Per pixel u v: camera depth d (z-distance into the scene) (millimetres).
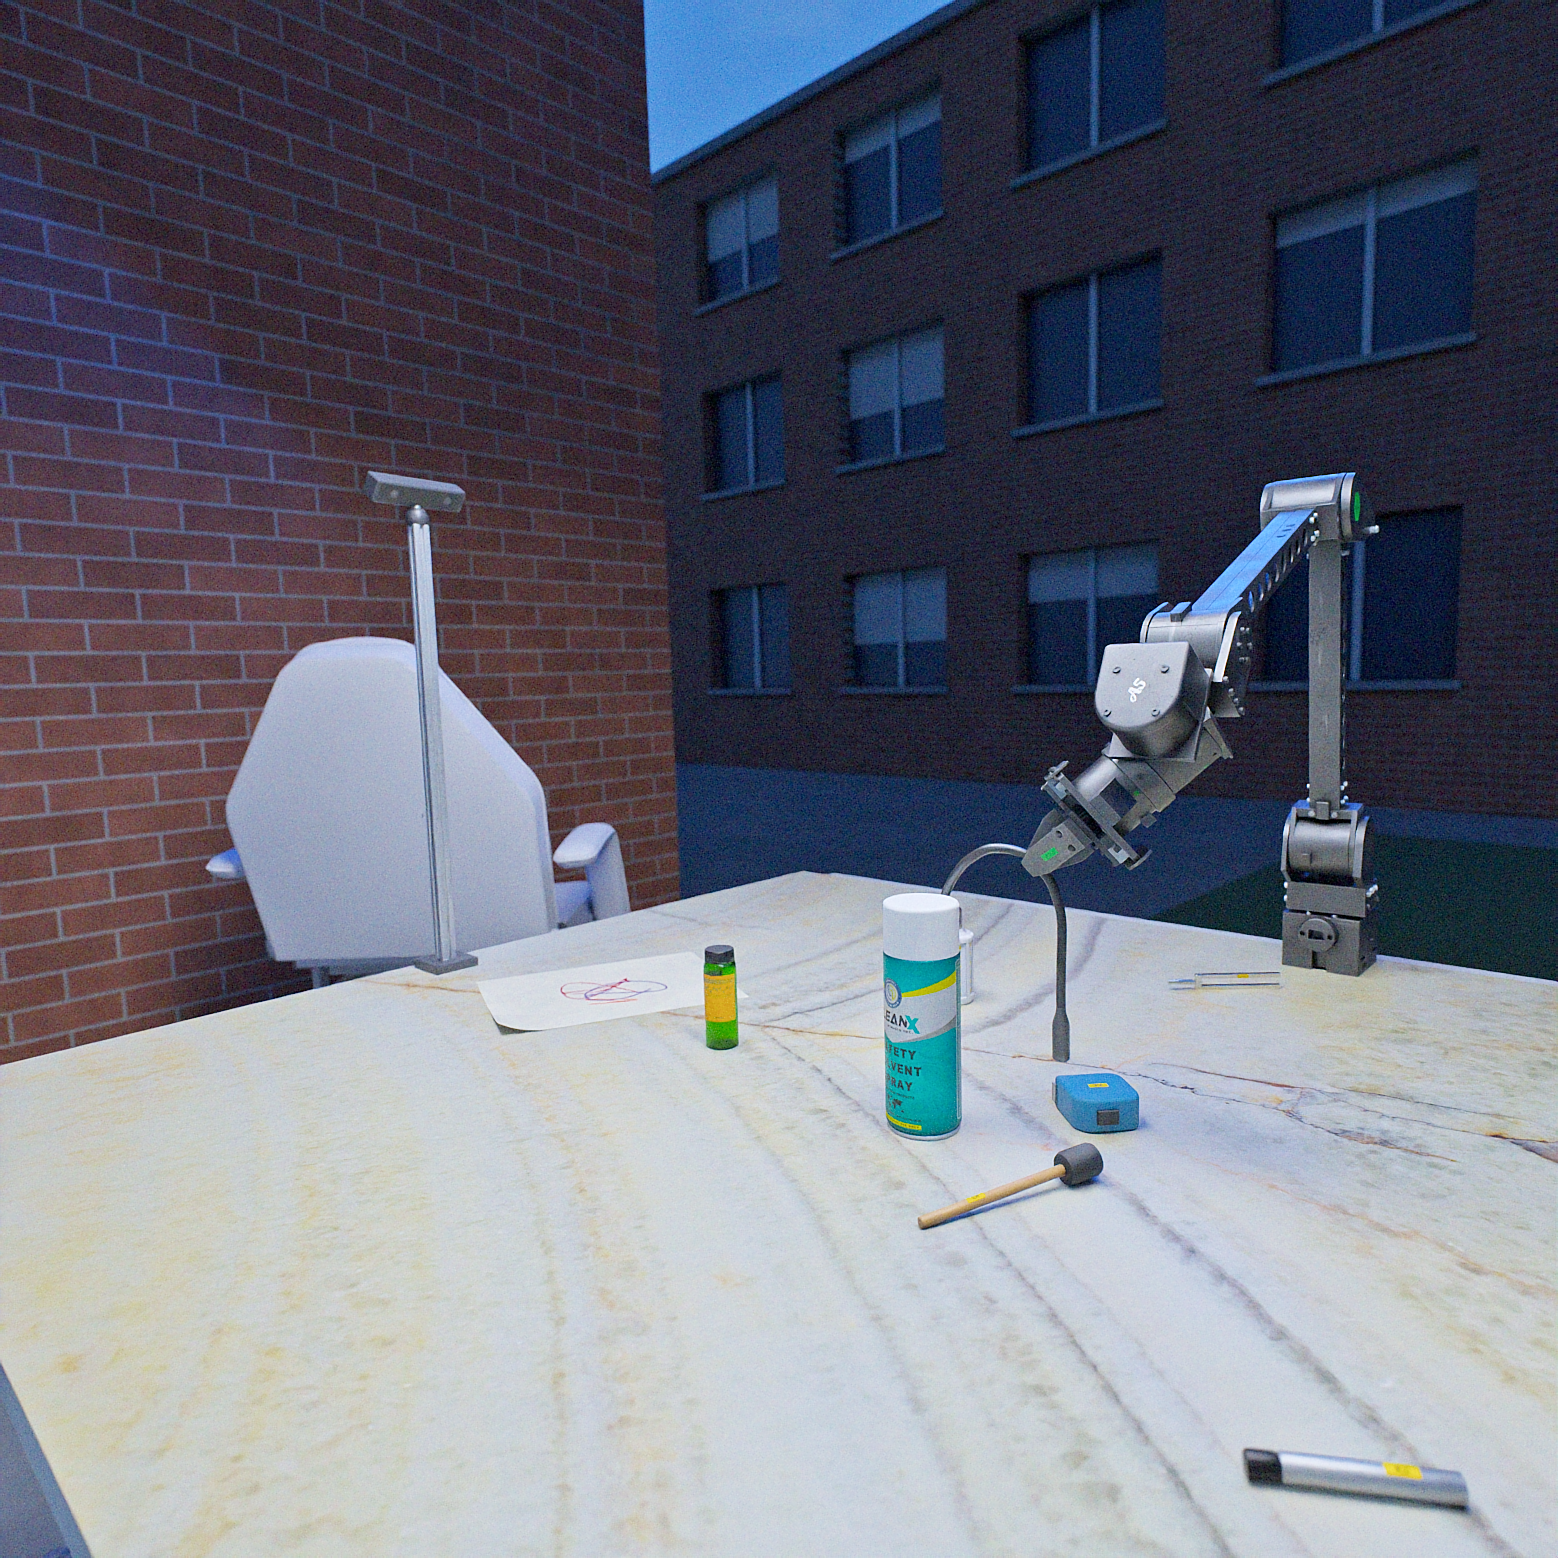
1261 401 8760
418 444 2981
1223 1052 969
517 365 3198
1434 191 7927
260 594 2694
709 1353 560
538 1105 891
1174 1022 1052
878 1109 864
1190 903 5139
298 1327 593
